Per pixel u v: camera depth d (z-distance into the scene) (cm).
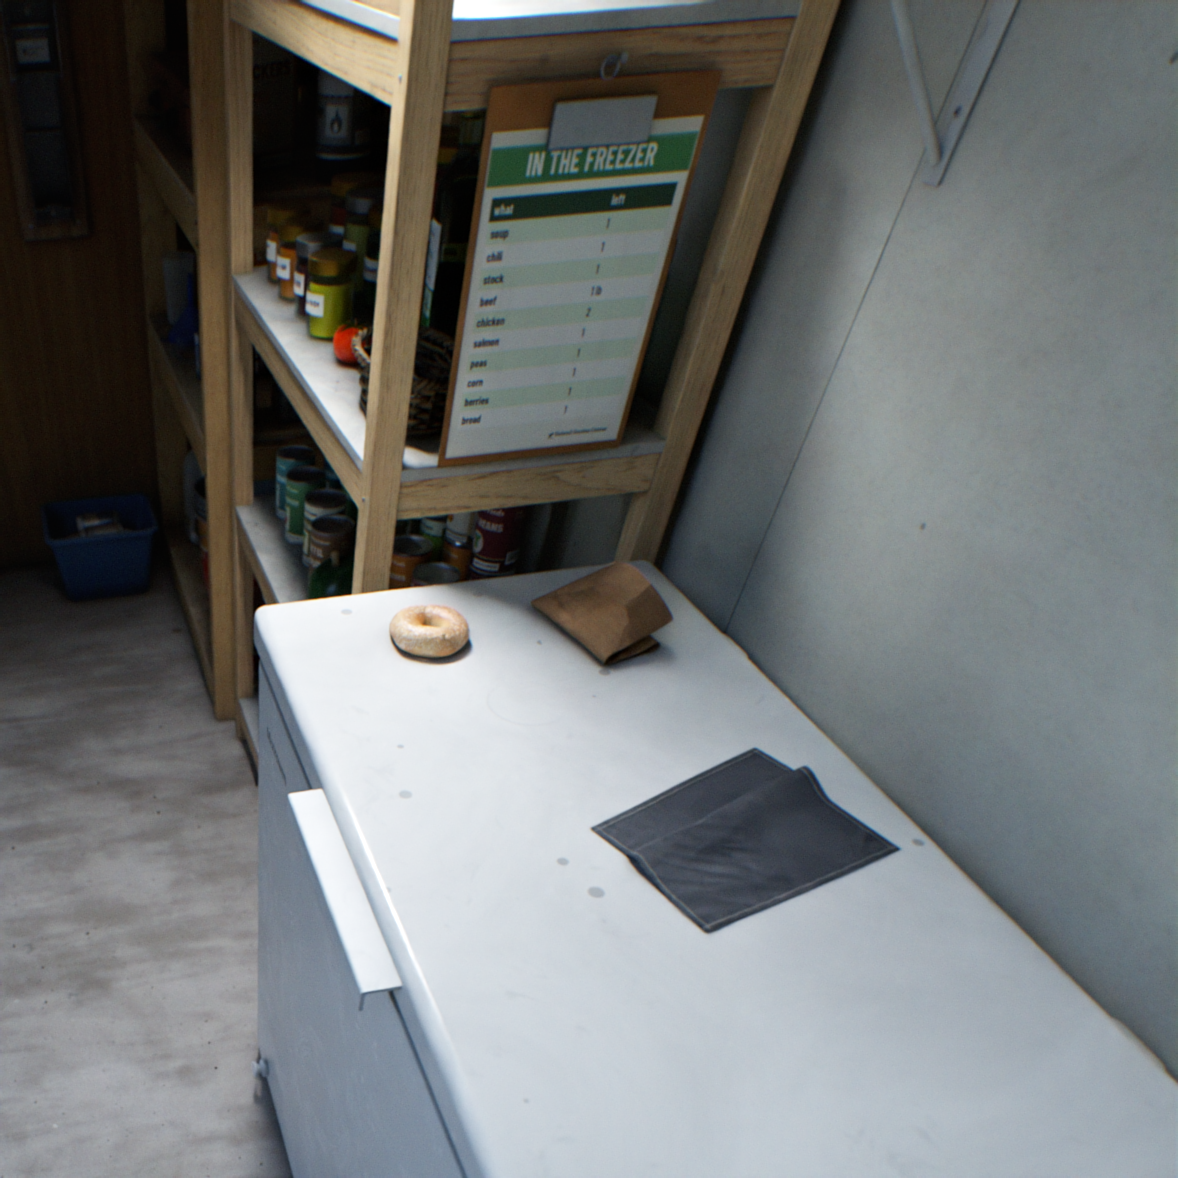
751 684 96.3
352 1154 105.8
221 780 227.3
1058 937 81.8
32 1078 173.6
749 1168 61.8
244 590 207.1
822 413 97.5
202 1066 174.0
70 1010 183.5
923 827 93.5
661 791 86.2
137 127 214.8
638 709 94.3
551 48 84.6
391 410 105.0
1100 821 76.9
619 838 82.1
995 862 86.5
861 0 86.0
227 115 148.6
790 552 104.7
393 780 88.5
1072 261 72.3
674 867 79.2
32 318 250.8
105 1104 169.4
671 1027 69.2
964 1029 68.2
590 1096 65.7
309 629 106.0
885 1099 64.7
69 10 209.1
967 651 85.9
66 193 231.0
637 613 98.3
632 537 122.6
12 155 224.3
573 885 78.9
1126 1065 65.8
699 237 110.7
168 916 198.8
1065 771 79.0
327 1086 113.8
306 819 87.8
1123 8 66.6
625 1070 67.0
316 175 168.9
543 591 109.5
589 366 104.1
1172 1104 63.7
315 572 156.2
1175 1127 62.6
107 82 219.0
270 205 164.8
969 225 79.6
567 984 72.1
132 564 276.7
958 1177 60.8
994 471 80.8
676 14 84.2
